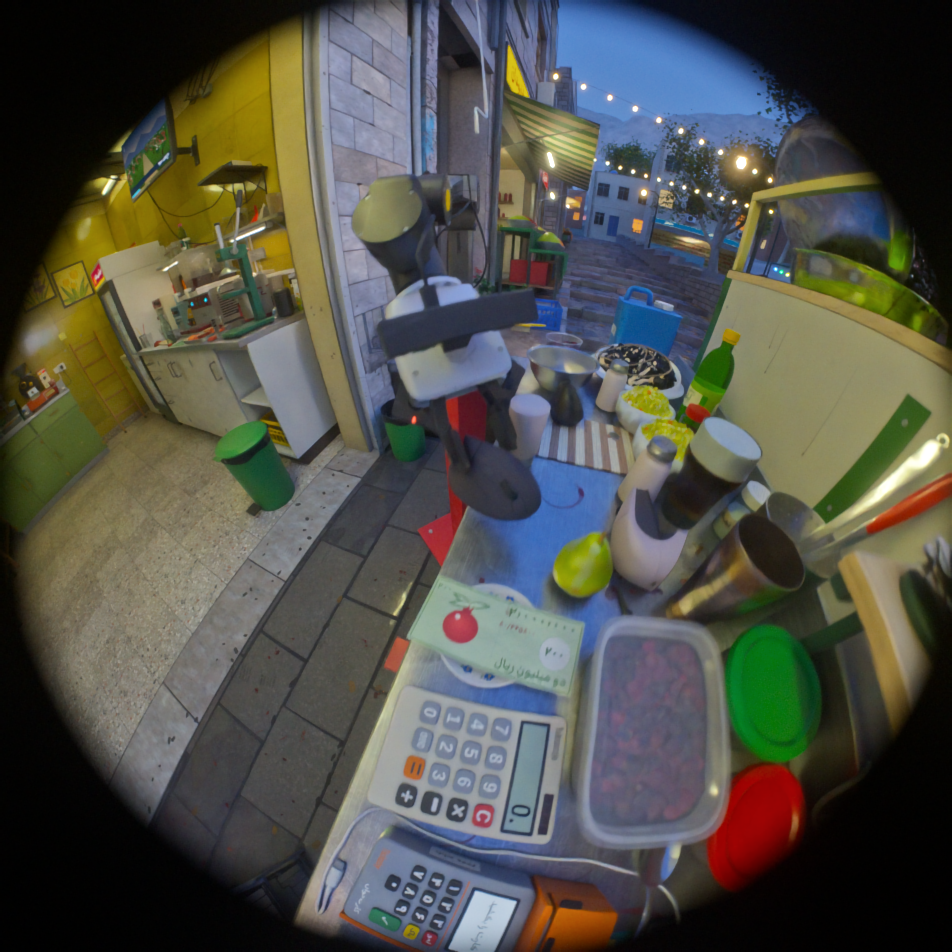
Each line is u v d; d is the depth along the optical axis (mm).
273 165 828
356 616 1023
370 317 1301
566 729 176
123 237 1128
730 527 307
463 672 210
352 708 763
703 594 202
